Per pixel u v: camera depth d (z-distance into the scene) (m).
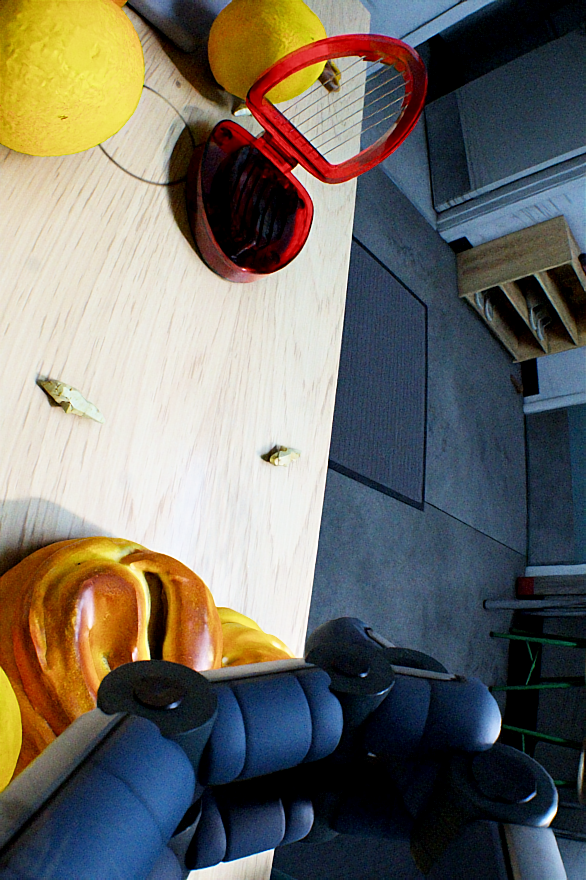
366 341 1.739
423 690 0.069
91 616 0.158
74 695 0.145
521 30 2.931
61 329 0.204
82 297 0.213
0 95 0.149
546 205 2.114
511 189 2.147
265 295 0.297
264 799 0.067
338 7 0.458
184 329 0.251
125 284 0.230
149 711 0.055
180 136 0.268
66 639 0.149
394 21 1.479
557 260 2.088
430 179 2.497
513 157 2.145
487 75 2.393
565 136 1.964
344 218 0.376
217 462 0.254
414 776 0.068
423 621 1.749
